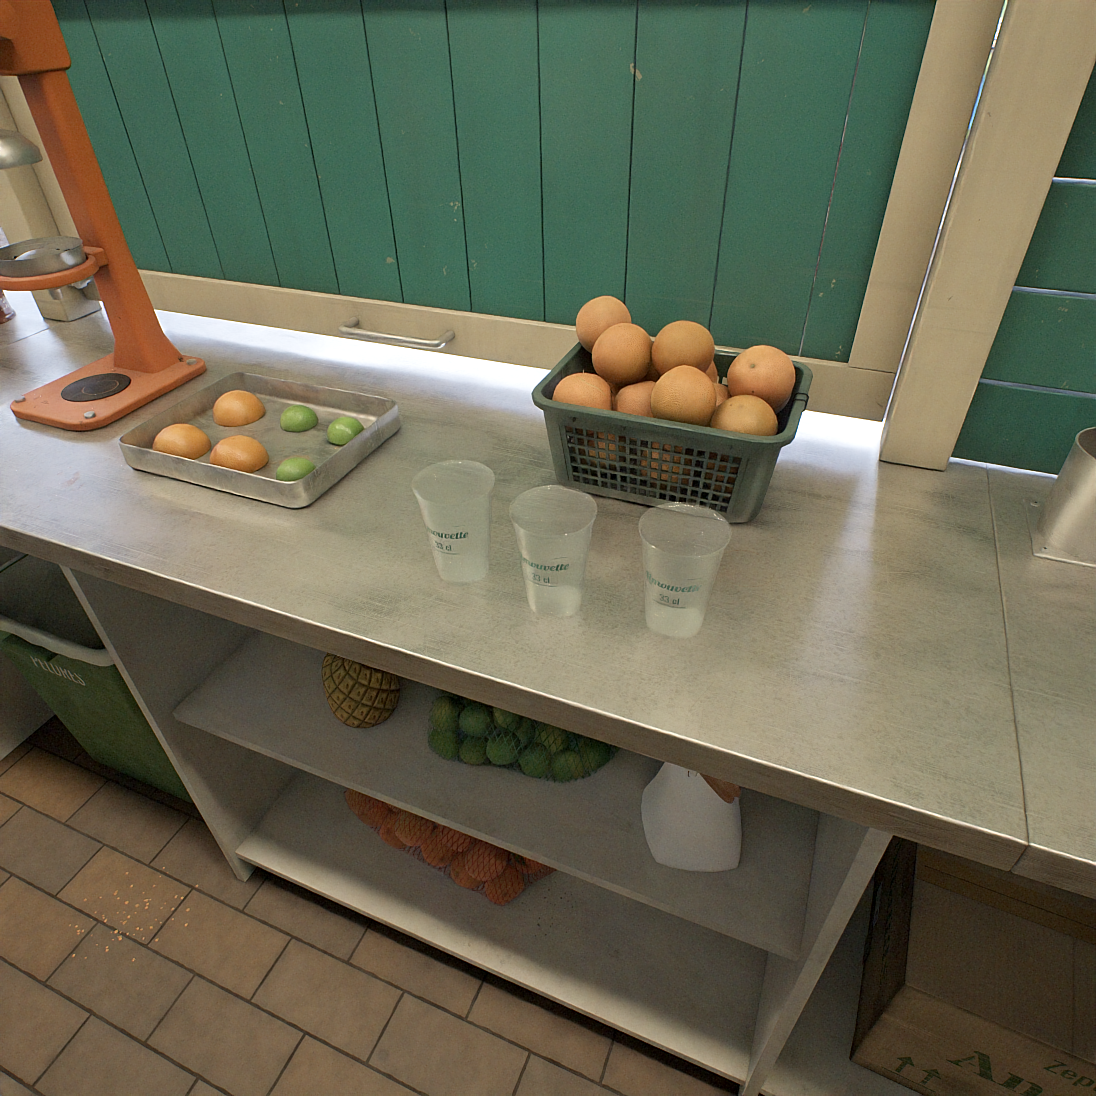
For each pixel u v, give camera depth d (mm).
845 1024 1141
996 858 534
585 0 815
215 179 1149
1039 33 641
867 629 690
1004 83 670
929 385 852
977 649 666
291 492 851
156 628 1097
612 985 1194
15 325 1392
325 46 959
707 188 880
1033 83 662
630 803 1016
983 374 854
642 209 924
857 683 637
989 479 893
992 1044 909
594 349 845
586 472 917
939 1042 959
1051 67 651
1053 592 726
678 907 899
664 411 769
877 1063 1065
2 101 1202
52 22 915
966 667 649
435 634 696
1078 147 702
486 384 1135
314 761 1082
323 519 852
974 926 968
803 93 787
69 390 1109
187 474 908
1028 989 905
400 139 993
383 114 982
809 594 731
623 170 905
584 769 1026
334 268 1161
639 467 824
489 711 1050
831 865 784
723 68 802
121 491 910
